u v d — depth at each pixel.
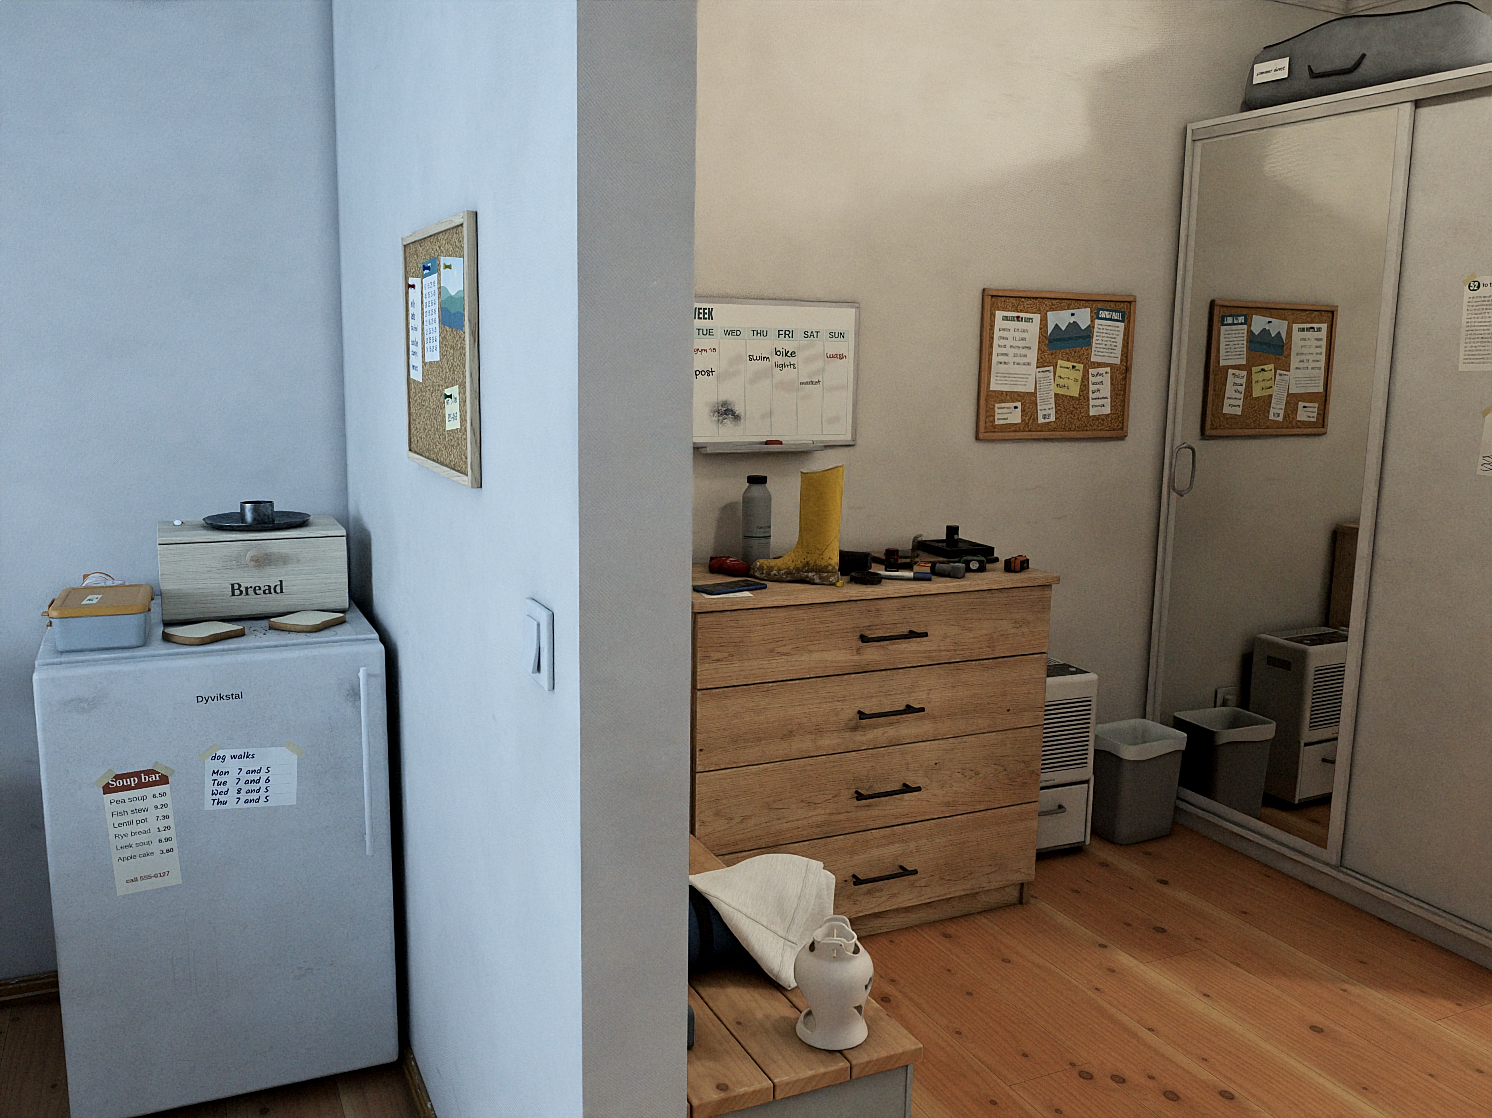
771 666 2.711
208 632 2.188
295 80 2.543
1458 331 2.855
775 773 2.758
